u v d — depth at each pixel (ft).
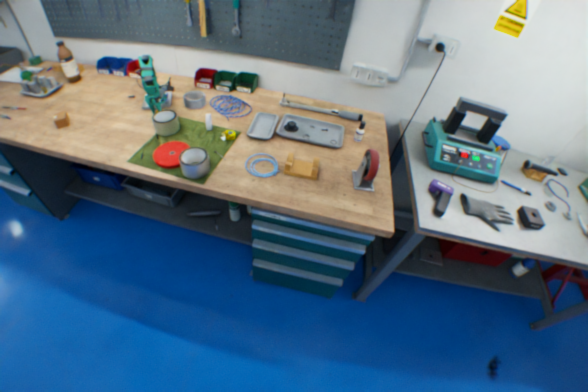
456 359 4.486
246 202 3.036
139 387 3.776
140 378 3.872
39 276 4.723
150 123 3.753
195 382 3.964
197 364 4.159
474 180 3.602
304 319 4.878
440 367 4.386
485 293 5.481
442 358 4.501
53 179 5.247
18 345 3.797
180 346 4.319
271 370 4.226
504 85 3.699
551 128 3.924
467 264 5.318
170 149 3.317
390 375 4.281
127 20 4.222
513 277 5.131
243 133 3.775
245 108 4.234
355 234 3.087
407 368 4.370
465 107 3.326
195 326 4.585
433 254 5.393
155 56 4.738
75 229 5.589
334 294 5.268
